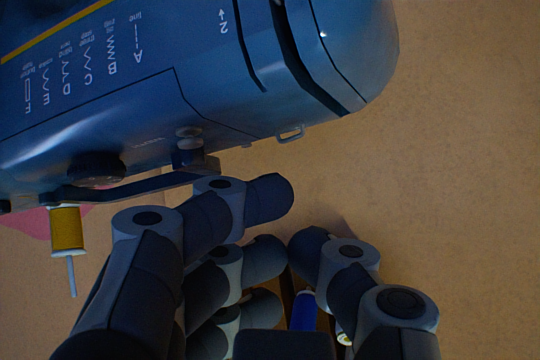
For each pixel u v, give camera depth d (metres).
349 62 0.178
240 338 0.061
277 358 0.057
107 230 0.715
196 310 0.161
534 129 0.440
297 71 0.181
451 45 0.481
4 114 0.227
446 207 0.471
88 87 0.201
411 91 0.496
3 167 0.233
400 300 0.153
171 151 0.246
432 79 0.487
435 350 0.136
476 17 0.472
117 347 0.087
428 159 0.483
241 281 0.190
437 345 0.141
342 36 0.166
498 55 0.460
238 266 0.184
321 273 0.191
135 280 0.109
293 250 0.207
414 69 0.496
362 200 0.508
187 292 0.161
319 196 0.528
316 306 0.453
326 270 0.187
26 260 0.794
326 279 0.188
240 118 0.208
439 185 0.476
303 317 0.435
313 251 0.199
